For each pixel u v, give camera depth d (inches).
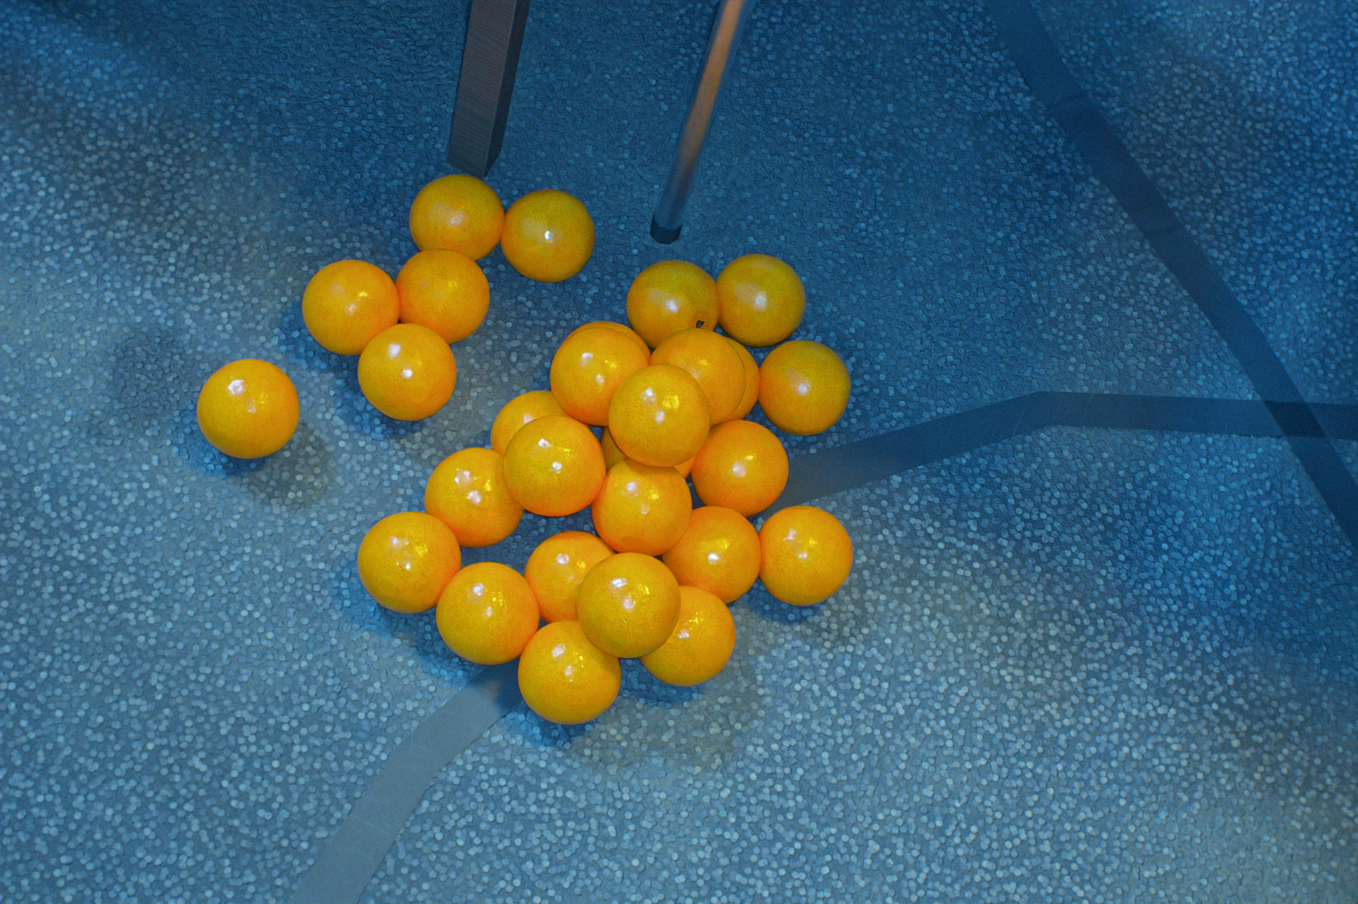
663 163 78.01
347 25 78.41
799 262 77.11
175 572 68.29
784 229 77.61
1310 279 80.41
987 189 79.82
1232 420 77.07
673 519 67.67
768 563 69.61
